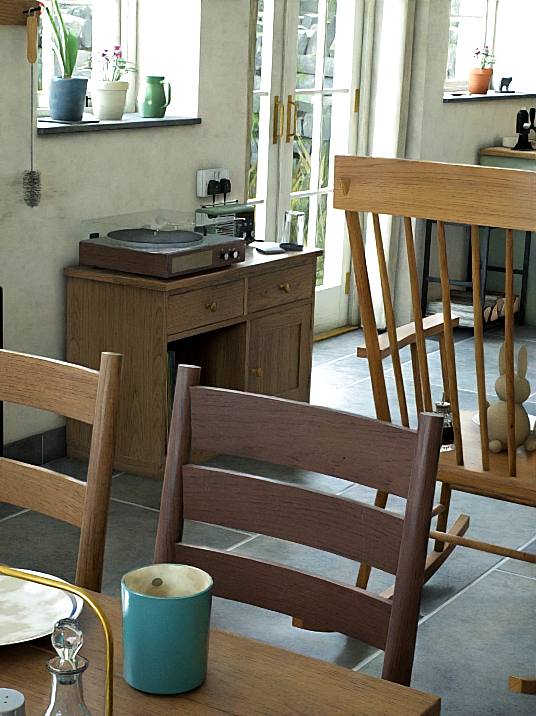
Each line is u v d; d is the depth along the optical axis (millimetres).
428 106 6236
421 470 1561
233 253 4365
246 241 4835
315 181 6102
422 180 2773
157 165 4637
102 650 1346
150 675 1254
